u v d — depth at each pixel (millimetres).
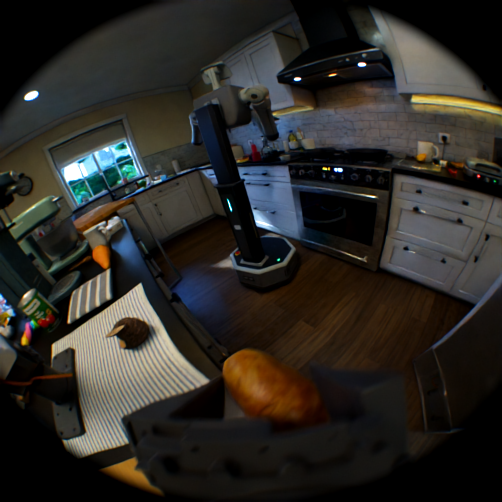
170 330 261
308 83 1053
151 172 2582
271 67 1032
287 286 1466
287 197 1609
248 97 773
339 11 378
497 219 445
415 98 669
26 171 1262
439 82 396
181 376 189
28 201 1432
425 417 367
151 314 295
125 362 210
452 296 889
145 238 2373
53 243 522
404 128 947
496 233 472
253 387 93
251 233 1214
